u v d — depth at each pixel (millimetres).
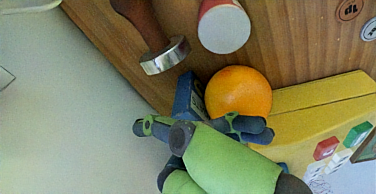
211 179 58
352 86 176
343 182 1057
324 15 150
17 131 123
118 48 207
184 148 82
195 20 173
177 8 165
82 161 170
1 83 101
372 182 959
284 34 172
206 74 227
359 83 174
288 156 188
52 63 168
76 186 155
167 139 99
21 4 148
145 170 257
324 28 160
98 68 229
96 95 214
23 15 148
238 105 158
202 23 123
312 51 182
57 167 145
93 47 229
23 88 136
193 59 211
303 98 198
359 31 155
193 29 181
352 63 186
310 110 183
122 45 204
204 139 74
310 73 206
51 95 159
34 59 151
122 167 218
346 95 173
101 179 183
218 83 172
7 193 105
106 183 188
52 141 148
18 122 126
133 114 271
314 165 216
